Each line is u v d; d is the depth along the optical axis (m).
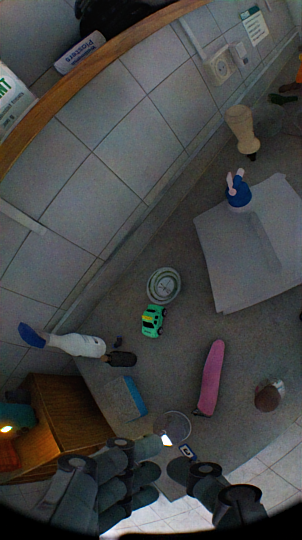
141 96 0.450
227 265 0.415
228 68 0.513
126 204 0.560
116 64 0.381
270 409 0.201
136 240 0.605
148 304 0.527
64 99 0.167
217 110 0.600
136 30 0.165
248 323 0.368
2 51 0.243
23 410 0.439
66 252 0.513
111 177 0.502
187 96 0.518
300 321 0.309
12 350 0.521
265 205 0.431
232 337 0.372
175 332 0.448
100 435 0.507
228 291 0.386
